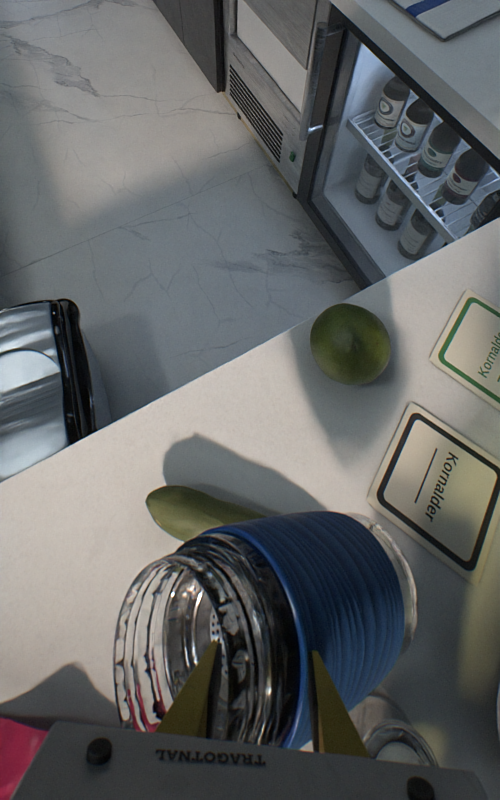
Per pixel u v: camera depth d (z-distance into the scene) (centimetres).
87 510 41.2
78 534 40.2
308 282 147.5
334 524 27.9
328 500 41.3
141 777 11.5
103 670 35.4
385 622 24.9
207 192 167.8
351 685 22.1
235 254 153.5
